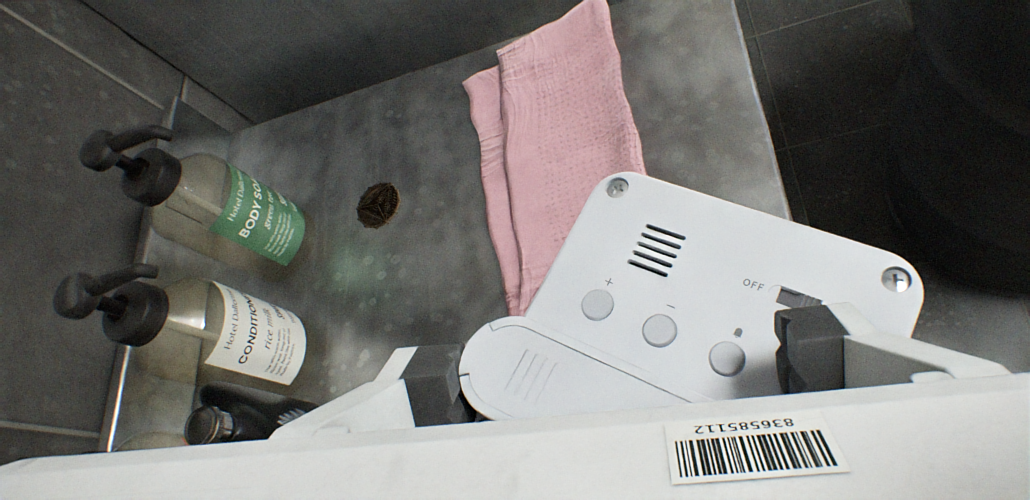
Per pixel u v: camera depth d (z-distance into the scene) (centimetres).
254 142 65.7
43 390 46.2
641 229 17.4
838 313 12.4
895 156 113.2
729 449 7.4
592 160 49.2
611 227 17.7
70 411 47.6
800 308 12.9
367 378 50.7
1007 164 81.0
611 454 7.7
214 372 56.4
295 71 66.0
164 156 46.0
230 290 46.9
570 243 17.8
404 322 51.4
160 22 58.6
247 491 8.1
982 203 91.8
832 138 133.6
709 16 51.9
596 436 8.1
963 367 9.7
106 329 41.4
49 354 47.1
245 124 72.0
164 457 9.2
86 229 51.9
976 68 73.2
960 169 89.9
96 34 56.6
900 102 105.0
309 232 58.5
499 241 50.4
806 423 7.7
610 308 16.6
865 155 129.9
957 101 80.5
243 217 50.0
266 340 47.6
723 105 48.5
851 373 11.6
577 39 53.7
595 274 17.2
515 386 13.0
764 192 44.9
